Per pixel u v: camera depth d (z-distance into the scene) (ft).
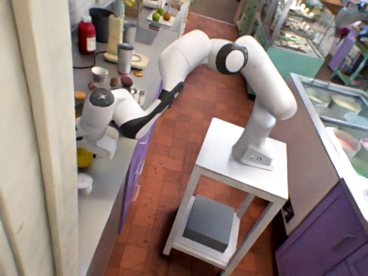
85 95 4.453
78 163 3.194
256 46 3.103
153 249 5.894
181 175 7.728
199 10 21.705
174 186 7.358
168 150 8.399
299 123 6.431
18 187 0.745
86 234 2.746
